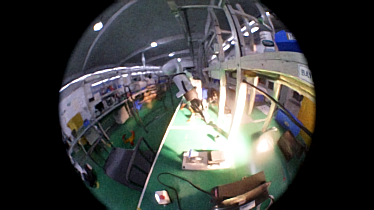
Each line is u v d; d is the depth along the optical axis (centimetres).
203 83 141.0
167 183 24.1
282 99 103.7
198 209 10.3
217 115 74.9
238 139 43.3
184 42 368.6
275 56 5.8
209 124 64.1
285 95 94.0
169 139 53.4
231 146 39.9
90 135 68.2
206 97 119.4
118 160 66.7
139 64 600.3
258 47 164.7
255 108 74.1
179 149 44.7
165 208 10.4
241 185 11.3
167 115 246.4
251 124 52.4
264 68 11.6
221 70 51.7
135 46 250.4
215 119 69.3
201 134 54.9
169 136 56.3
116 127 197.0
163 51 481.3
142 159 79.1
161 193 16.2
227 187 12.8
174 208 11.0
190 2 52.4
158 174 28.5
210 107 92.7
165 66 34.4
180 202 14.4
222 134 51.1
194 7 23.6
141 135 164.9
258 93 81.7
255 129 45.8
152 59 575.6
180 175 28.6
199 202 13.9
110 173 39.1
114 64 317.1
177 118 78.9
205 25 177.6
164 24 151.8
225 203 5.1
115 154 75.1
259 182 8.1
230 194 9.9
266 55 8.8
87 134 58.4
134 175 53.5
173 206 12.1
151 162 71.2
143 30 148.1
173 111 267.7
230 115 71.3
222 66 47.2
